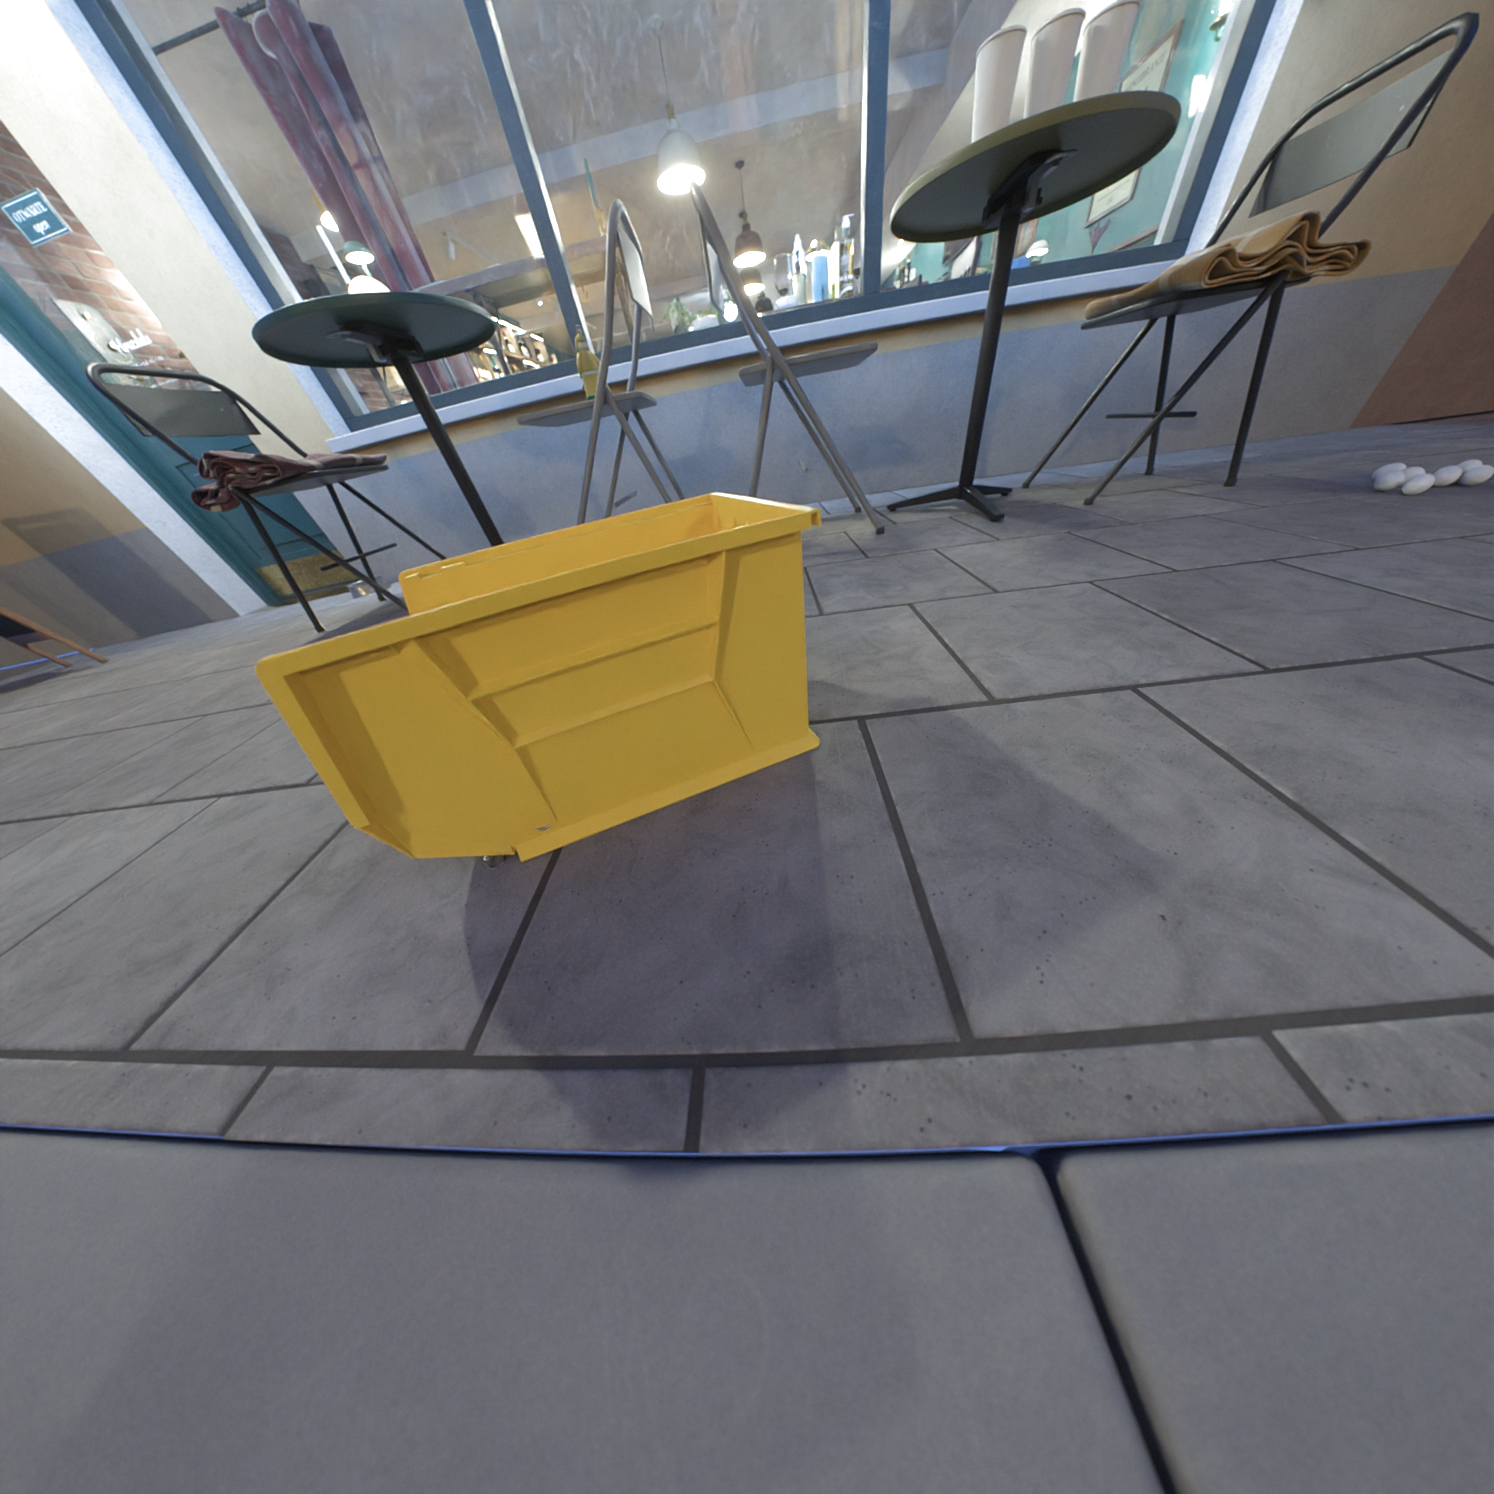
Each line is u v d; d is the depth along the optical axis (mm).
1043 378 1495
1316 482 1019
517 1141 223
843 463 1057
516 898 361
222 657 1366
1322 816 299
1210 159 1174
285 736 723
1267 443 1551
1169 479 1266
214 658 1382
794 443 1652
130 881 459
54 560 1891
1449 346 1394
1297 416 1556
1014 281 1375
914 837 348
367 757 285
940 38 2584
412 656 253
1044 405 1554
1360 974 221
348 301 785
